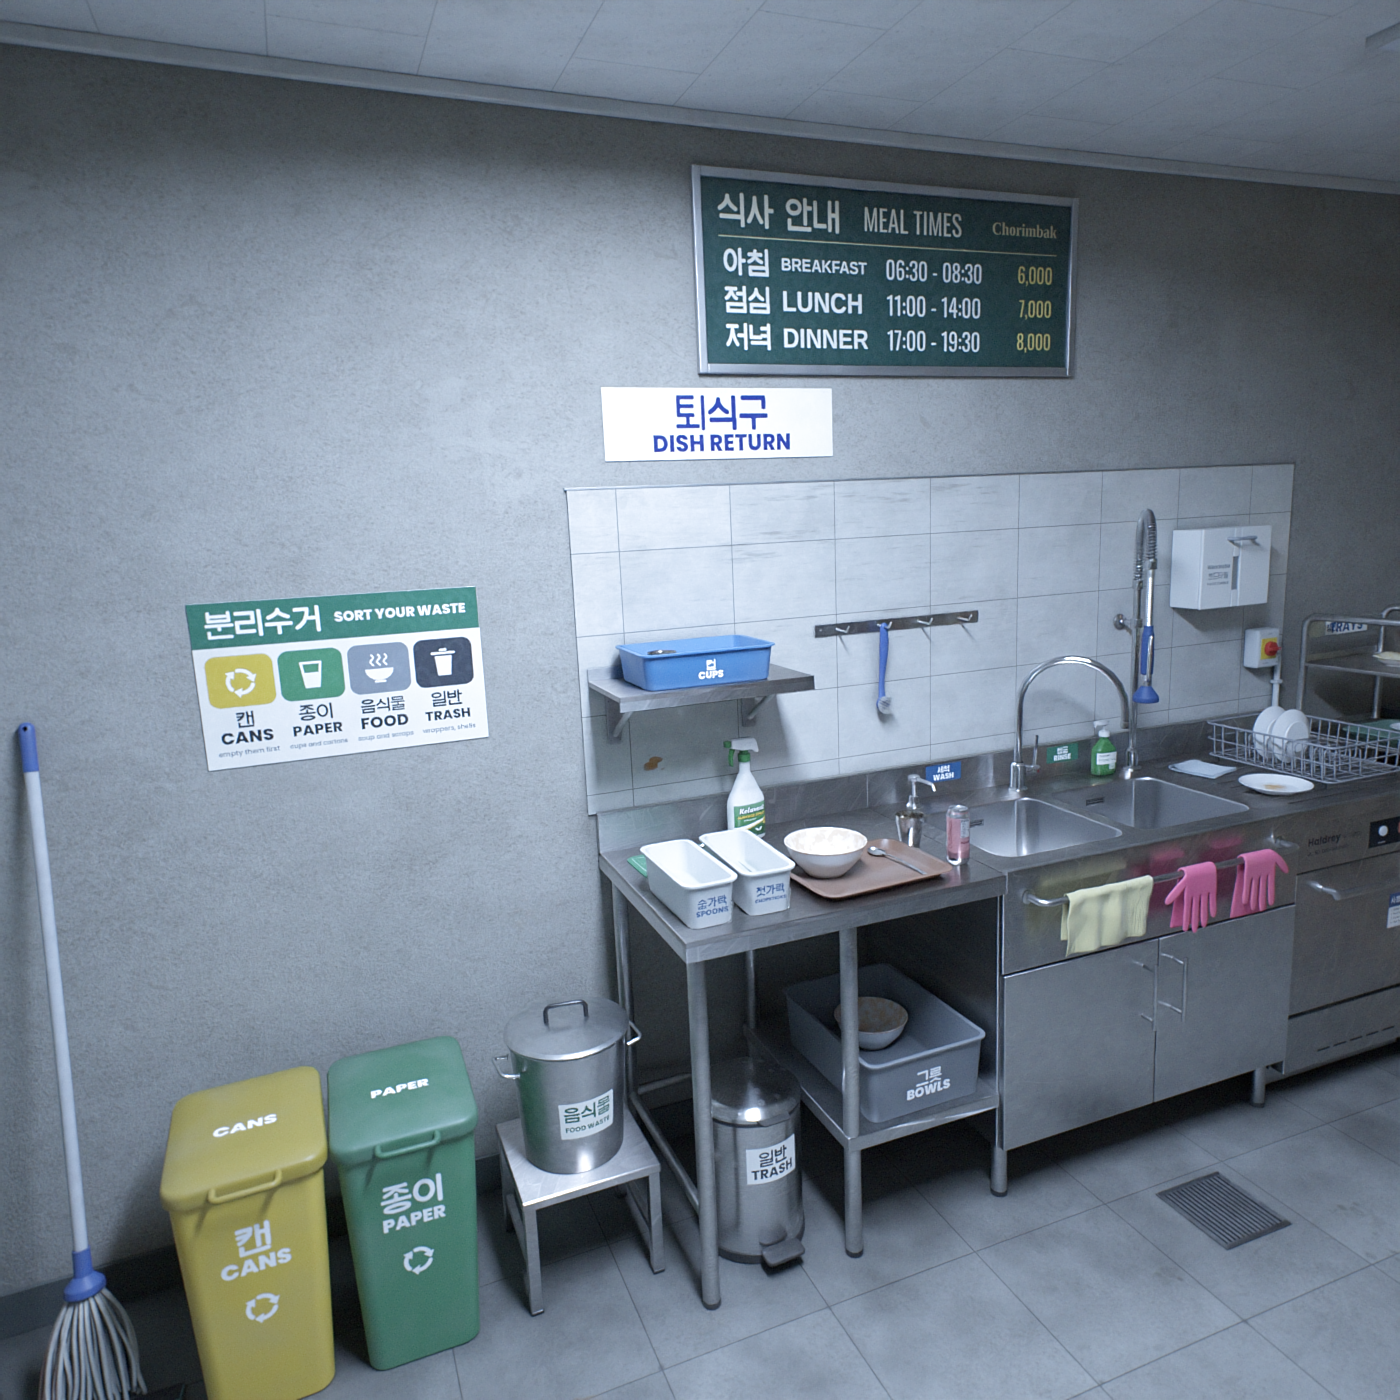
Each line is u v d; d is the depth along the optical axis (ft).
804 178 8.493
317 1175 6.676
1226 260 10.433
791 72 7.480
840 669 9.419
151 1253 7.878
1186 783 10.074
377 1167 6.763
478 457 7.900
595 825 8.755
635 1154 7.818
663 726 8.824
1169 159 9.874
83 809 7.247
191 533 7.232
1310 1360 6.897
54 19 6.366
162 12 6.310
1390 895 9.745
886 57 7.309
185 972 7.676
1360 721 11.784
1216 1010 9.011
